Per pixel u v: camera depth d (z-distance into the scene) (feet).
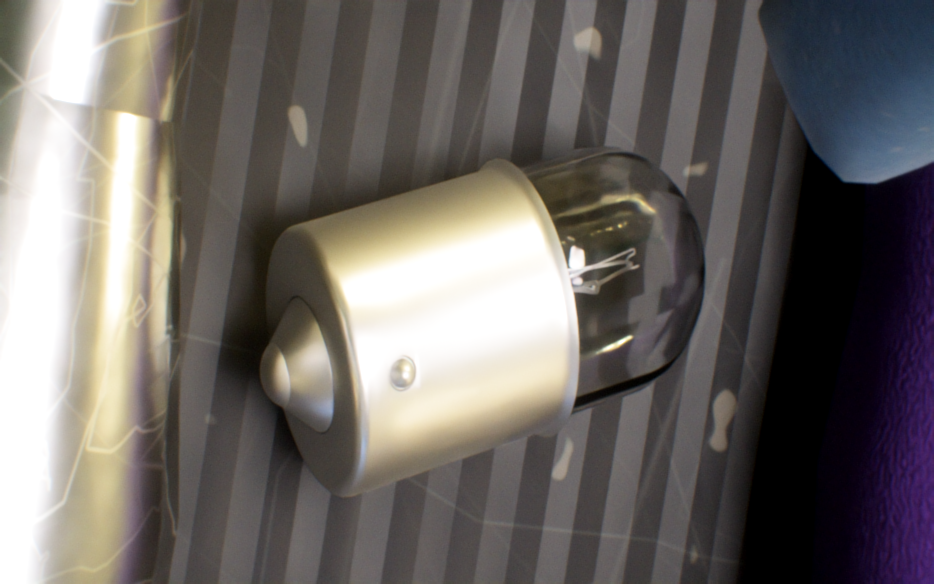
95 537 0.509
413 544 0.631
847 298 0.675
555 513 0.646
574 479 0.647
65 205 0.505
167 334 0.525
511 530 0.642
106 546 0.510
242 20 0.596
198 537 0.607
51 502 0.502
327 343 0.569
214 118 0.596
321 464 0.587
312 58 0.604
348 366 0.561
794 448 0.674
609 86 0.638
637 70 0.641
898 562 0.604
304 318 0.574
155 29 0.515
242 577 0.613
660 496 0.659
